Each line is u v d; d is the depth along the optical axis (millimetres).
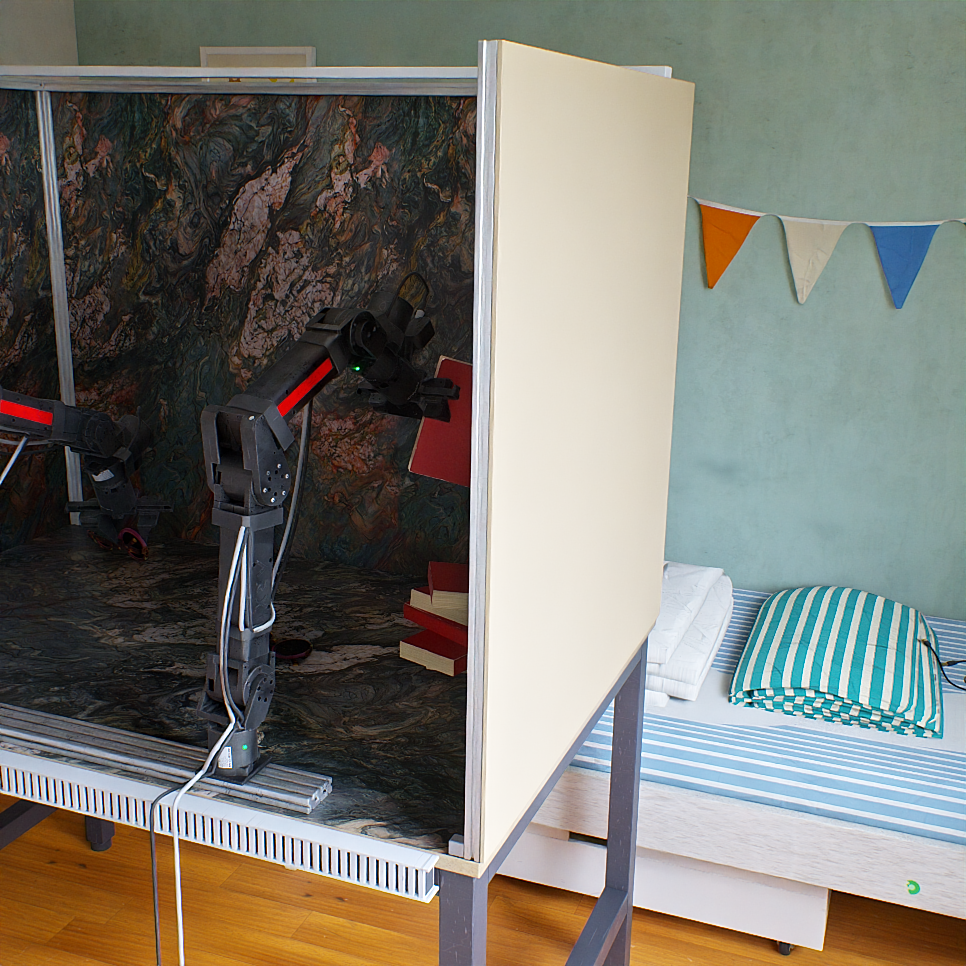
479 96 1167
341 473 2307
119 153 2314
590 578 1670
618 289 1626
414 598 1898
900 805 2164
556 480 1469
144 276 2362
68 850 2727
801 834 2221
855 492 2980
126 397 2451
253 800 1509
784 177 2855
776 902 2347
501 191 1187
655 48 2885
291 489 2358
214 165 2244
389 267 2163
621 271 1629
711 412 3055
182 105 2238
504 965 2373
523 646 1426
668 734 2319
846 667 2473
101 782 1554
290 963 2368
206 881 2621
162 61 3347
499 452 1270
